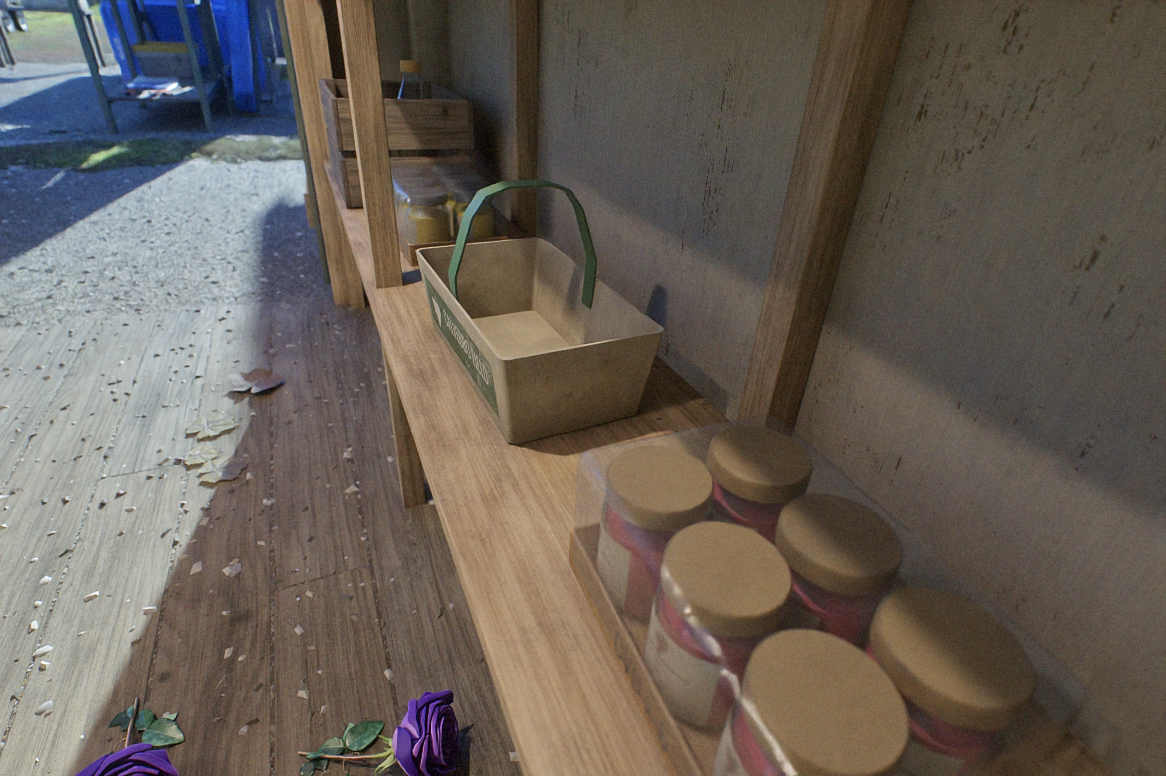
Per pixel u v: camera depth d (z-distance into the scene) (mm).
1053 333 371
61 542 974
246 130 4178
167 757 639
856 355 513
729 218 638
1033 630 412
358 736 733
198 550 976
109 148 3364
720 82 616
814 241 488
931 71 414
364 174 791
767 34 546
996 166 385
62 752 705
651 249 796
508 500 504
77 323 1619
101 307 1710
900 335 470
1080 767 341
